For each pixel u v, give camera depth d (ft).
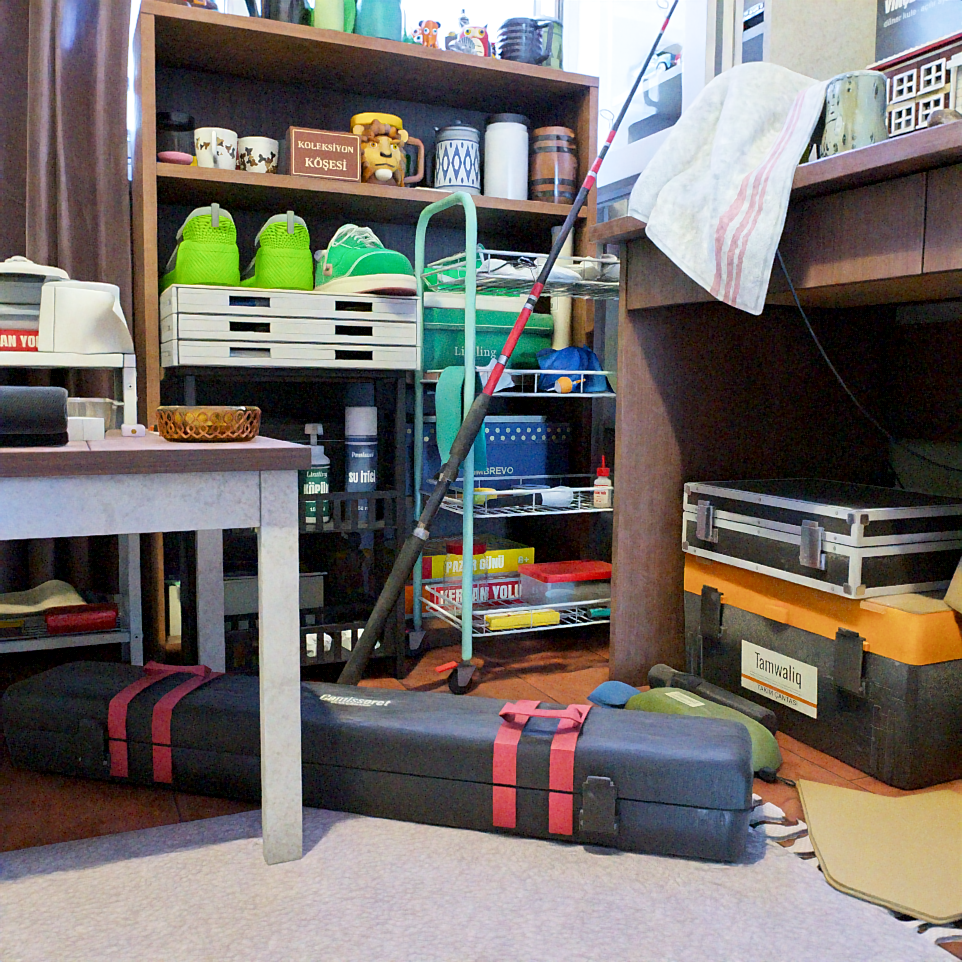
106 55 5.182
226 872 2.932
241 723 3.419
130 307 5.299
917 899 2.765
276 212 5.638
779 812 3.398
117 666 3.992
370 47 5.021
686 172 4.026
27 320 4.432
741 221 3.544
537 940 2.591
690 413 4.863
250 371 4.489
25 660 5.204
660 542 4.861
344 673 4.346
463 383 4.682
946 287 3.988
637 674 4.881
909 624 3.553
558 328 5.809
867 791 3.631
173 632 5.047
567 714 3.177
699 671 4.760
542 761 3.117
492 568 5.759
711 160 3.753
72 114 4.952
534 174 5.636
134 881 2.866
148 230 4.651
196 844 3.108
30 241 4.912
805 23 5.168
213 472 2.812
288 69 5.364
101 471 2.642
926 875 2.913
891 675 3.639
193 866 2.965
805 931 2.642
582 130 5.702
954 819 3.330
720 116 4.022
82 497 2.665
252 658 4.628
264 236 4.660
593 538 6.952
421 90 5.728
